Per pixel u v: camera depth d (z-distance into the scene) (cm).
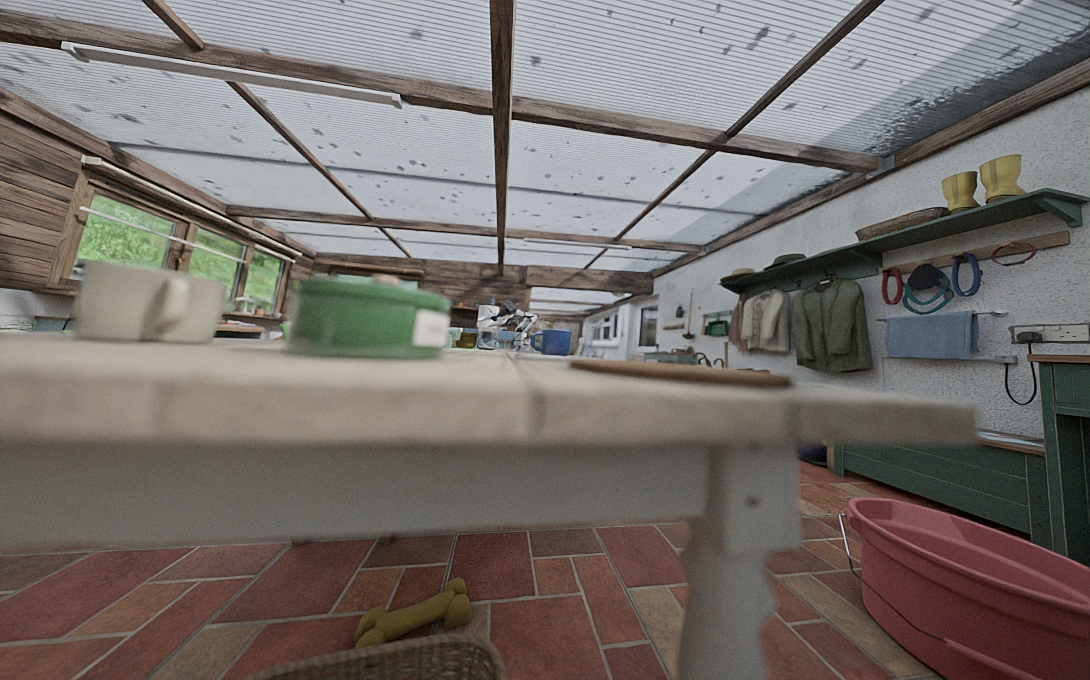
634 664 48.1
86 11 94.2
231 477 15.7
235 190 203.3
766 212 224.6
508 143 127.6
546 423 11.5
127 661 44.1
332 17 95.0
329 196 209.8
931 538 65.2
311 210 232.1
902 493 122.5
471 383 11.5
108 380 9.2
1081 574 49.6
